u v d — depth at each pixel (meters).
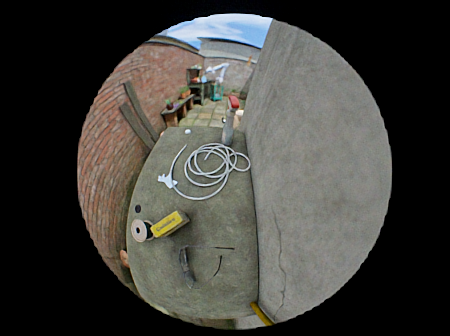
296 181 0.128
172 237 0.179
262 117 0.259
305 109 0.099
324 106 0.064
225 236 0.215
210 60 1.988
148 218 0.183
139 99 0.580
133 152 0.786
